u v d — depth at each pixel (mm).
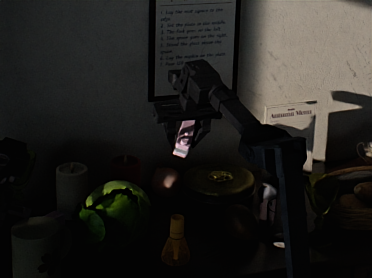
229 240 1952
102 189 1823
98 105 2099
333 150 2425
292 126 2219
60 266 1752
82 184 1985
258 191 2140
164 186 2097
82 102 2080
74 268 1802
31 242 1676
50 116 2057
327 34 2304
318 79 2334
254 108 2280
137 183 2051
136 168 2036
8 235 1914
